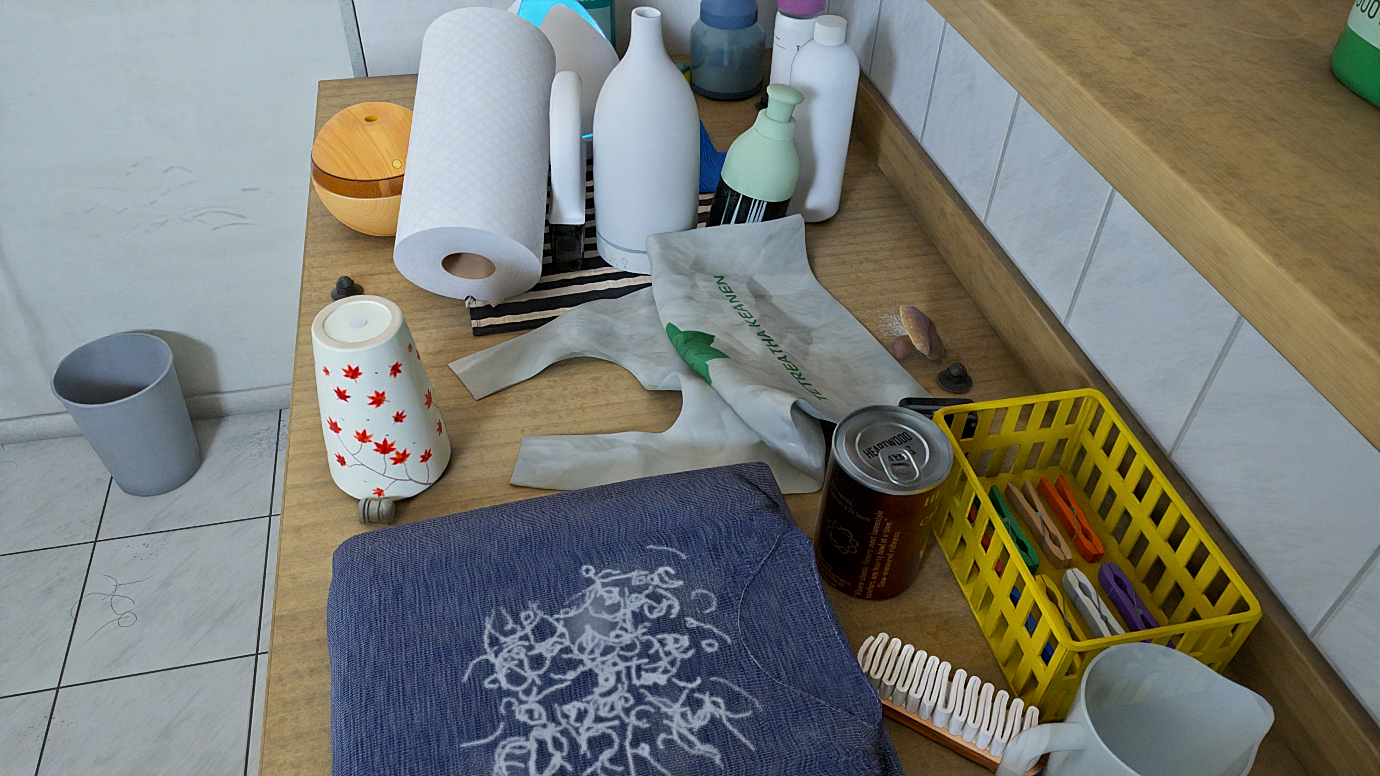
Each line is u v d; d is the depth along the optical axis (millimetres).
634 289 933
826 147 963
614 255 941
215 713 1577
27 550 1796
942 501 710
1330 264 297
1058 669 580
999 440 741
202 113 1648
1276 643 612
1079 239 780
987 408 711
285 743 598
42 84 1562
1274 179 332
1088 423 741
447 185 820
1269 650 619
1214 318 646
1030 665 610
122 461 1814
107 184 1691
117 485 1914
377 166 913
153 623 1693
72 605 1715
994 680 643
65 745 1531
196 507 1880
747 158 898
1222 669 626
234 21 1564
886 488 608
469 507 736
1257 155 344
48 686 1602
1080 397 784
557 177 878
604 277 945
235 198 1759
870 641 629
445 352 862
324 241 977
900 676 609
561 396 826
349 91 1207
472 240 822
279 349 1991
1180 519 686
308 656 641
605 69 1039
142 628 1685
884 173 1099
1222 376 646
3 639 1662
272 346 1982
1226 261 315
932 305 931
